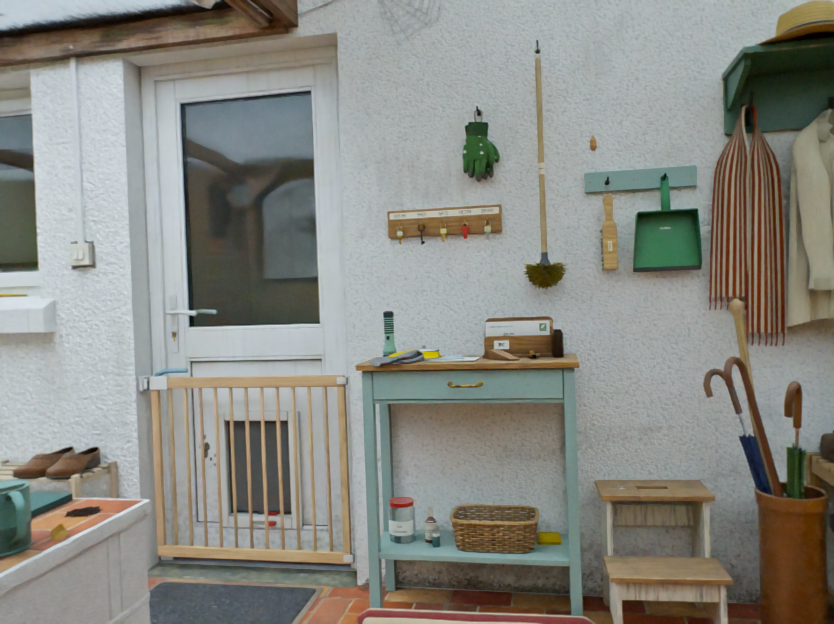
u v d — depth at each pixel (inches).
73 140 109.54
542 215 92.66
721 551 91.78
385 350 95.59
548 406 95.82
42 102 110.48
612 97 93.30
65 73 109.44
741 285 88.58
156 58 108.61
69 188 109.88
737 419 91.05
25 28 106.42
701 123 91.16
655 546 93.42
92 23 105.57
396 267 99.64
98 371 109.46
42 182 110.76
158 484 109.37
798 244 85.30
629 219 93.20
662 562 84.15
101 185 108.74
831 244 82.47
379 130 99.71
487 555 88.45
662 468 93.03
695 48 91.11
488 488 97.70
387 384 89.63
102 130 108.44
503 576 97.54
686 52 91.34
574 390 85.08
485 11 96.38
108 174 108.36
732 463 91.29
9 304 110.66
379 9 99.34
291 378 104.60
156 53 106.49
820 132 84.24
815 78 87.58
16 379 112.51
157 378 108.82
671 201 92.10
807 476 88.84
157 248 112.12
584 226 94.37
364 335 100.79
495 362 86.19
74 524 56.92
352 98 100.40
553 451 95.82
